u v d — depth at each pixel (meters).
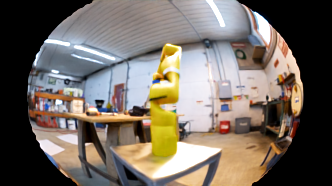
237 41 3.139
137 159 0.356
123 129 0.581
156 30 3.186
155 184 0.212
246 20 1.713
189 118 3.650
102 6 1.321
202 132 3.381
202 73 3.635
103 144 1.871
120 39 3.568
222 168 0.895
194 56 3.819
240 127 2.525
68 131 2.273
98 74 6.561
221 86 3.250
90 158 1.066
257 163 0.672
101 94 5.941
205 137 2.666
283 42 0.506
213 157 0.382
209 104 3.425
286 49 0.585
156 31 3.229
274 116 1.679
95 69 6.451
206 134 3.025
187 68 3.890
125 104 4.927
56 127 2.255
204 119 3.430
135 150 0.463
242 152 1.231
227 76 3.306
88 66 5.781
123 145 0.557
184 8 1.941
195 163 0.313
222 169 0.868
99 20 2.083
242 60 3.067
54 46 2.324
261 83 2.720
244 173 0.583
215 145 1.889
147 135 2.060
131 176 0.741
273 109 1.718
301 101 0.231
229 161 1.046
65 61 4.317
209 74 3.575
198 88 3.644
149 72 4.583
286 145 0.292
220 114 3.283
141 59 4.982
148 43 4.074
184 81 3.885
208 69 3.585
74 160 0.804
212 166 0.403
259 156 0.845
